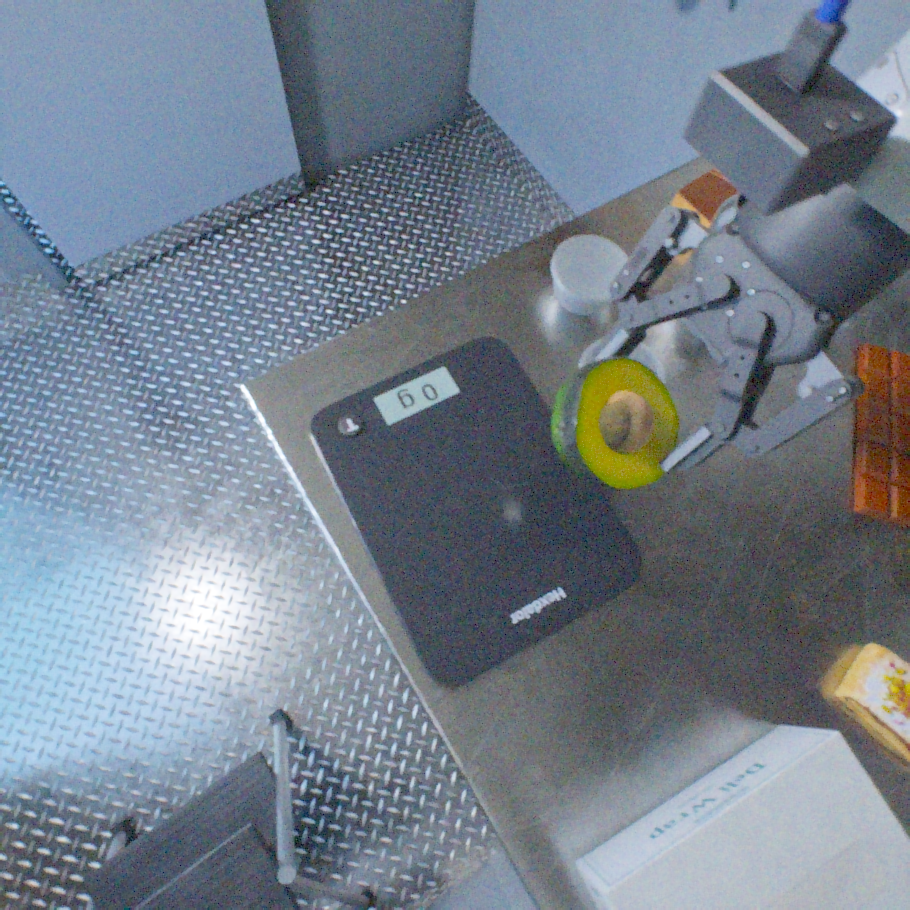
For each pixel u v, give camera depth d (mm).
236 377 1474
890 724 391
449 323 508
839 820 332
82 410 1423
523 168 1698
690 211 334
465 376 471
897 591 444
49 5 1020
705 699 410
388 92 1604
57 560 1295
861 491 464
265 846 769
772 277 296
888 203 207
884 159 203
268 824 954
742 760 382
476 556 420
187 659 1237
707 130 190
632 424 334
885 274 262
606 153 1385
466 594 410
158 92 1240
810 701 413
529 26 1394
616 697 408
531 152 1631
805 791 336
